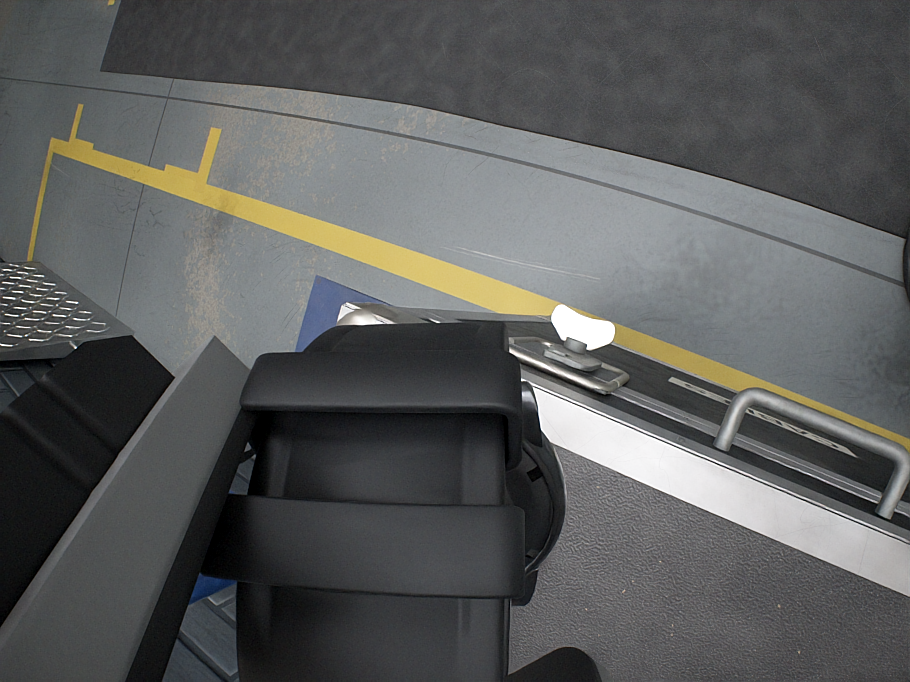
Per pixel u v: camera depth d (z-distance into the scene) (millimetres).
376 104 999
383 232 994
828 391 675
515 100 869
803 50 665
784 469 282
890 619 208
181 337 1269
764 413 510
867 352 650
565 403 281
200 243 1232
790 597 230
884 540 210
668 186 772
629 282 803
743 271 727
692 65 740
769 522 235
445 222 938
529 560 95
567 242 844
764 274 714
